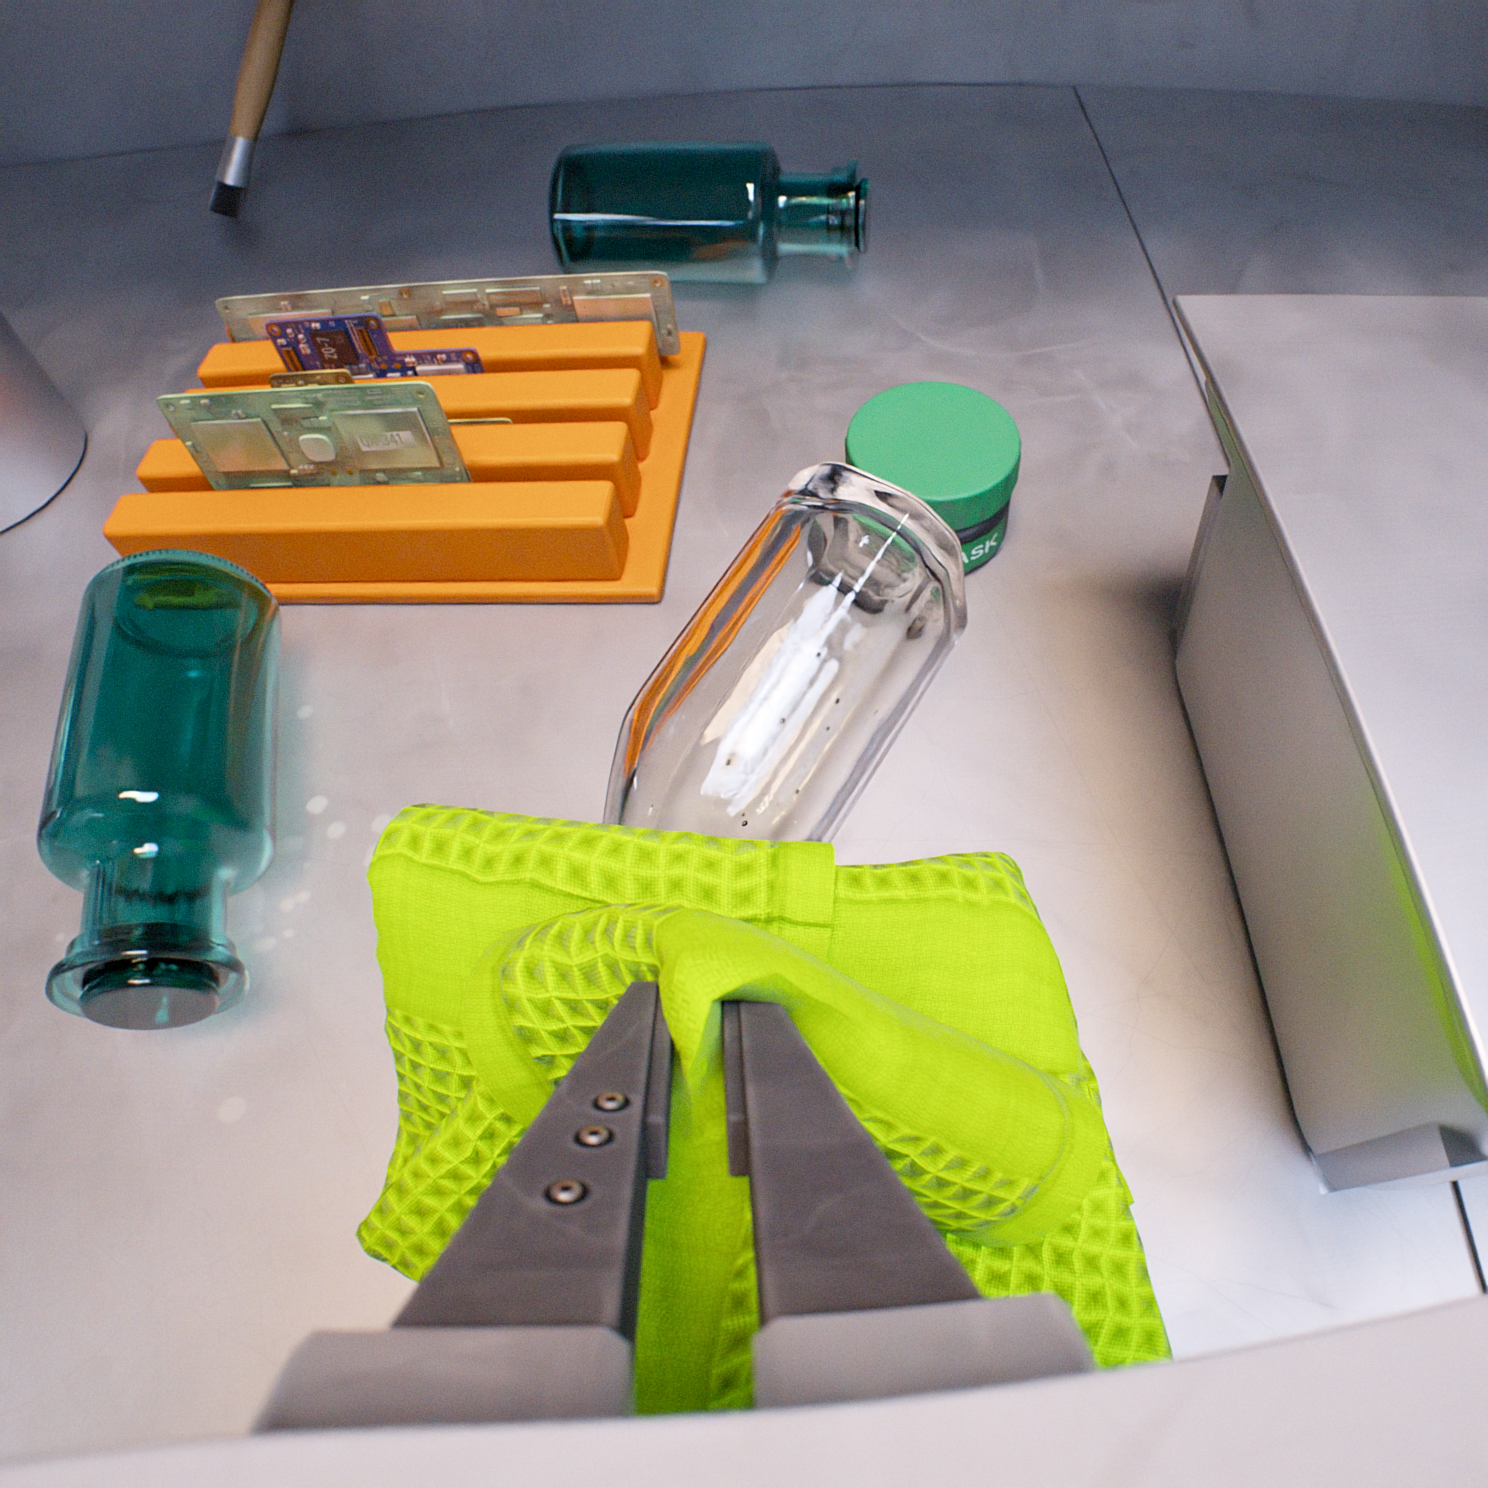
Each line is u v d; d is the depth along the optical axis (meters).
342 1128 0.188
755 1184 0.077
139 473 0.262
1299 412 0.172
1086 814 0.234
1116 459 0.304
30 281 0.376
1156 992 0.208
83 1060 0.193
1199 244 0.376
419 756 0.242
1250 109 0.451
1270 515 0.159
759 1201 0.075
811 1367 0.054
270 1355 0.162
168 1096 0.189
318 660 0.259
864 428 0.262
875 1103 0.123
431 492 0.254
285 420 0.242
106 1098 0.188
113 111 0.427
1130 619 0.268
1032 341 0.338
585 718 0.249
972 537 0.263
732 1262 0.115
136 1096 0.189
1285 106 0.455
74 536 0.287
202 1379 0.159
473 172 0.413
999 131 0.429
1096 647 0.262
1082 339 0.339
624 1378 0.054
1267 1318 0.168
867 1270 0.066
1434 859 0.122
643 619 0.267
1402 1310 0.168
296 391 0.234
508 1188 0.074
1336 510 0.158
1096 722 0.249
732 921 0.126
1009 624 0.267
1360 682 0.138
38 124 0.428
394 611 0.269
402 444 0.248
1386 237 0.385
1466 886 0.119
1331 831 0.166
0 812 0.228
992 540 0.270
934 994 0.176
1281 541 0.155
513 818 0.175
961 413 0.266
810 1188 0.077
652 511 0.282
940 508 0.250
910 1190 0.134
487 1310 0.059
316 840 0.227
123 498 0.255
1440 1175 0.150
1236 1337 0.166
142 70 0.414
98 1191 0.177
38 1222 0.173
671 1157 0.112
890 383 0.324
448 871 0.166
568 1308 0.060
